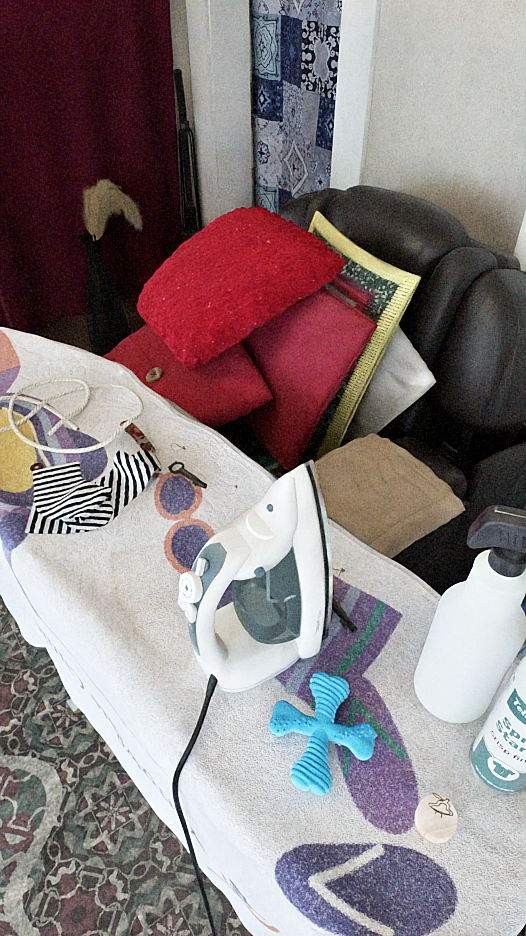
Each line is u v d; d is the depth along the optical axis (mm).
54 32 2073
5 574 1080
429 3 1470
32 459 1004
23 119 2166
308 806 612
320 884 555
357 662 731
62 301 2650
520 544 507
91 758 1505
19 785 1457
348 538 875
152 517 907
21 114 2154
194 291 1230
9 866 1331
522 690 517
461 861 576
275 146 2553
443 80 1522
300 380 1234
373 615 780
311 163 2363
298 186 2512
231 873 705
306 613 662
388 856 579
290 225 1297
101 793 1445
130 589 811
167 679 712
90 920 1259
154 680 709
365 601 796
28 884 1306
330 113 2165
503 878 564
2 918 1260
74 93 2208
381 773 636
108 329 2579
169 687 703
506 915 542
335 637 757
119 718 777
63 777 1471
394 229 1309
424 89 1579
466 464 1640
